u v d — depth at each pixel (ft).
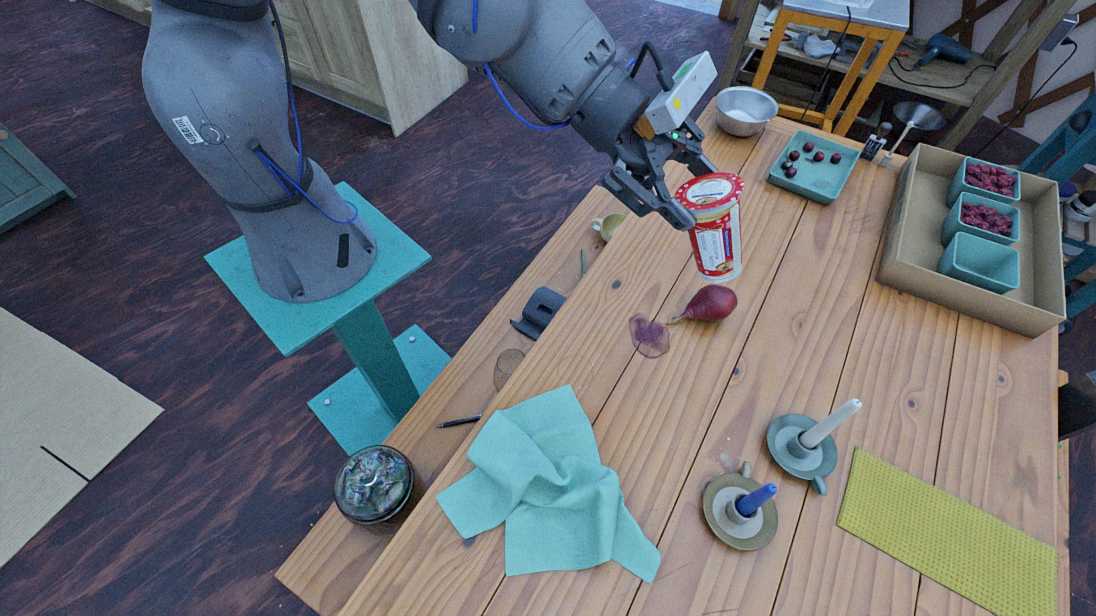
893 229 3.200
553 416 2.530
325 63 7.458
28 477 4.734
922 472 2.391
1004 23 7.215
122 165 7.413
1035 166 5.131
